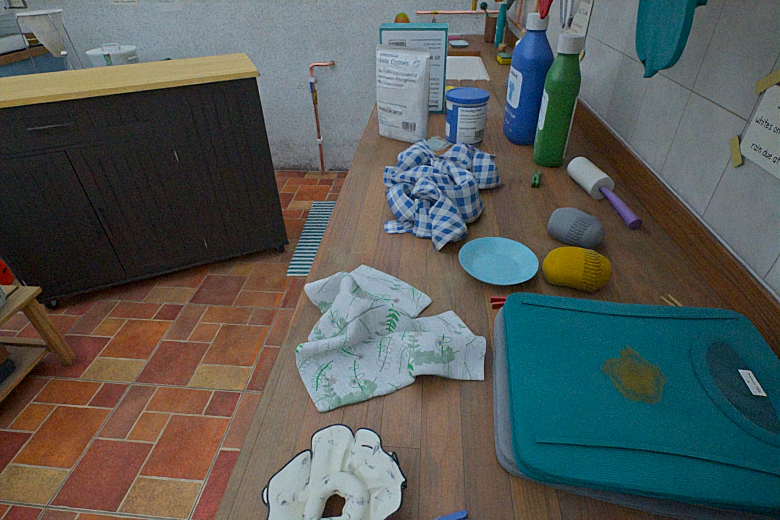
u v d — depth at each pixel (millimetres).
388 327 510
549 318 481
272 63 2678
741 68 562
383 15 2468
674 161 714
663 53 302
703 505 349
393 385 469
